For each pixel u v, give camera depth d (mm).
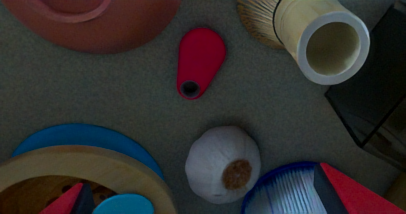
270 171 319
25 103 271
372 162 325
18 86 265
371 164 326
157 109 283
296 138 306
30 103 272
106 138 288
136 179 248
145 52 260
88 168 240
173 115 286
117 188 250
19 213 287
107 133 287
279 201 289
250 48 265
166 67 267
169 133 294
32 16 203
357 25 152
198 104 284
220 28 257
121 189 251
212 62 257
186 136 296
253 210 309
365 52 159
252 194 321
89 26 206
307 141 309
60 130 283
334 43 183
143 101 279
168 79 272
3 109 272
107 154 239
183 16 251
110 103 277
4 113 274
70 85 268
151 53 261
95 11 195
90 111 279
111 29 211
